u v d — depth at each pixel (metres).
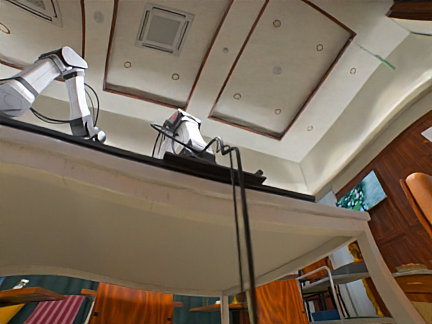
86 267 0.800
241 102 4.352
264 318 1.141
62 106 3.681
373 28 2.963
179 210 0.328
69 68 0.627
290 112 4.544
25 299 1.266
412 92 2.707
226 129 4.648
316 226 0.409
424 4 2.402
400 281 2.116
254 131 4.693
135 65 3.629
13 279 1.760
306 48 3.463
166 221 0.425
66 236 0.524
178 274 0.767
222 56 3.469
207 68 3.627
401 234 2.515
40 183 0.331
